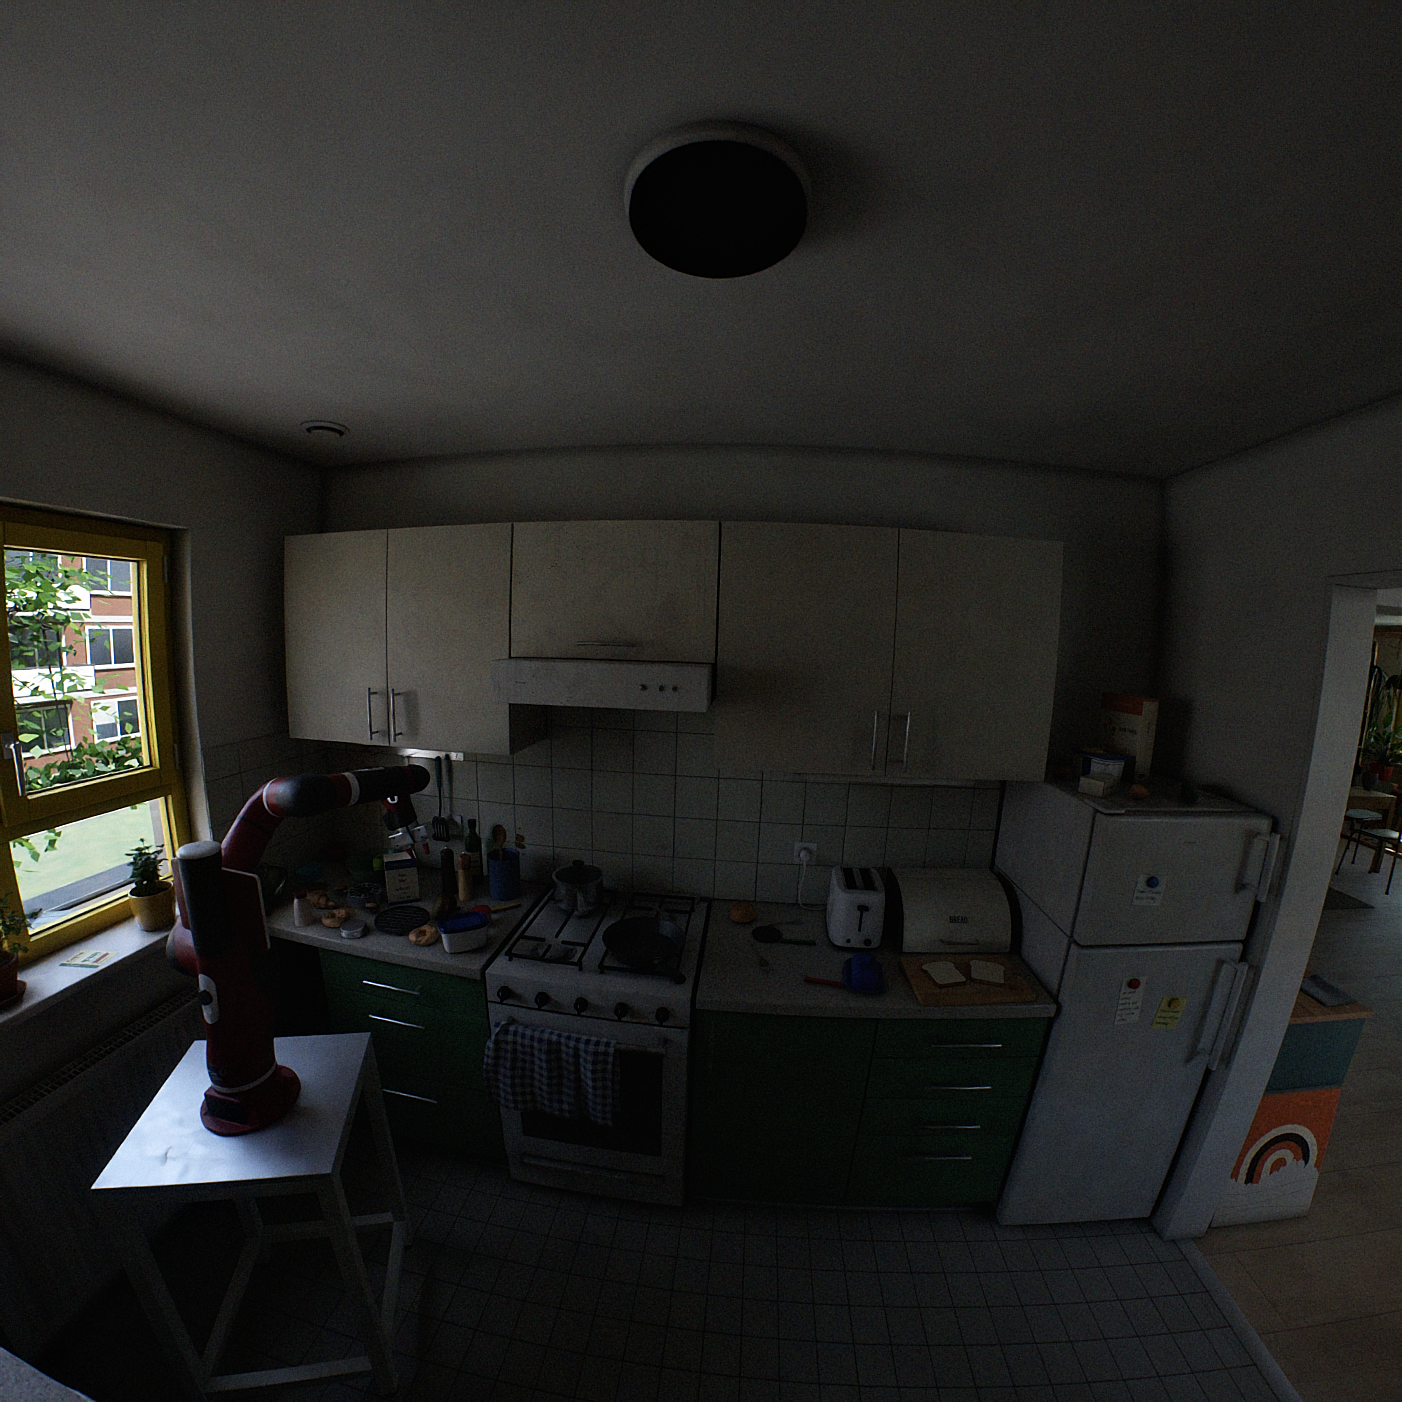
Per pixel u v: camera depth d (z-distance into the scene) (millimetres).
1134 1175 1347
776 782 1932
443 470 1931
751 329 1058
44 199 537
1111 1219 1376
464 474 1925
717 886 2000
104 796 1252
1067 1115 1345
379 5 389
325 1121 981
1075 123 487
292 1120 967
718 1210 1565
